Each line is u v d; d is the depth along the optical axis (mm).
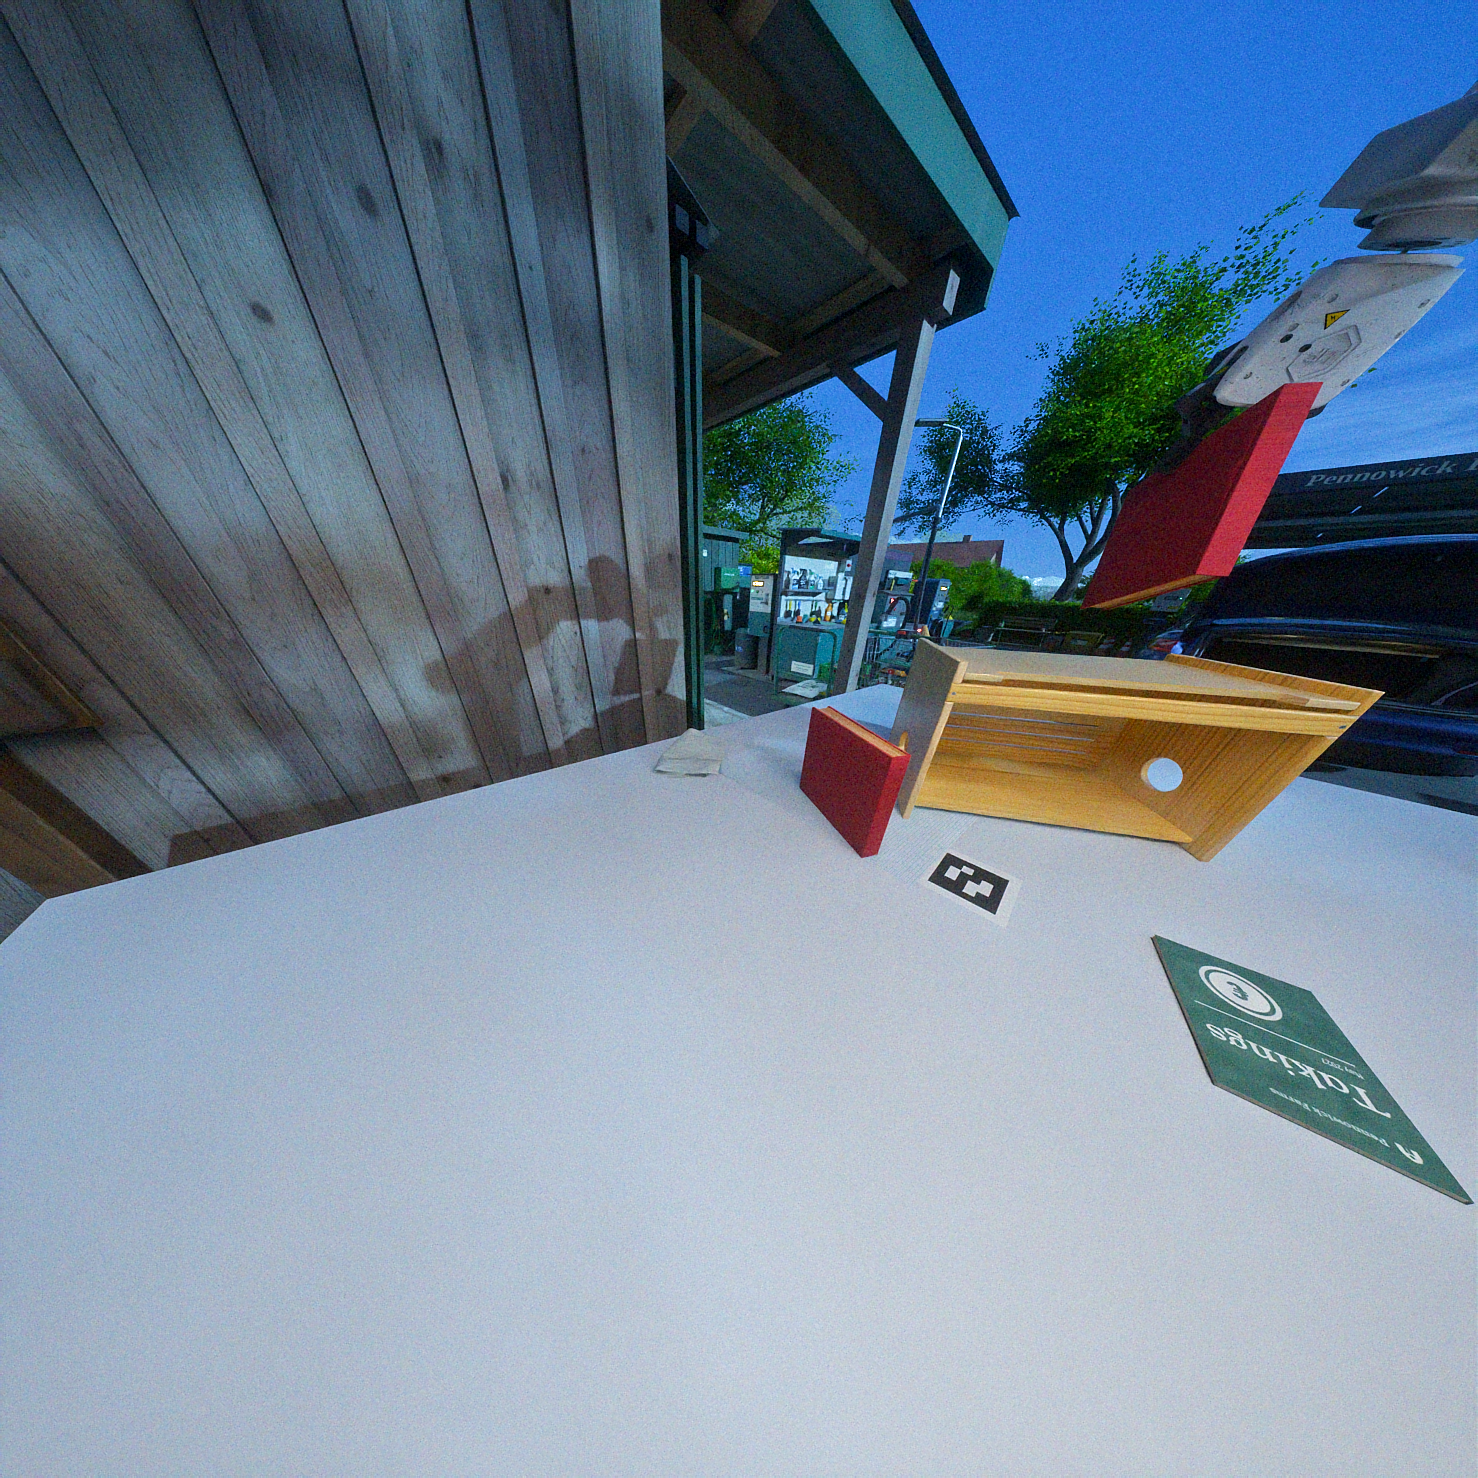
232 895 388
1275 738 441
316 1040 271
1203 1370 167
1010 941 372
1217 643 3093
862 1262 190
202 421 514
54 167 401
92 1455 142
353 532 644
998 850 506
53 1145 217
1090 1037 293
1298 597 2544
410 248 563
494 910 383
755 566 8246
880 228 1122
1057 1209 210
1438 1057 289
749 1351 167
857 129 939
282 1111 235
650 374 825
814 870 456
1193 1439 153
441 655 795
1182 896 439
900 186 1074
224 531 562
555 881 423
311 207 494
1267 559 2263
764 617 4108
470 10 508
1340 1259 197
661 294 779
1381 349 313
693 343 895
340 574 654
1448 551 1890
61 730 544
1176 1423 156
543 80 576
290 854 446
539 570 845
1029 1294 184
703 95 780
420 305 590
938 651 532
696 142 970
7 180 390
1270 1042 290
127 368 468
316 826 780
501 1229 196
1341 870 495
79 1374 157
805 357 1612
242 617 606
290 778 723
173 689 592
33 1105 233
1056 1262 193
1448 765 2057
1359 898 447
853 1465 146
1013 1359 168
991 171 1043
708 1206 206
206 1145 220
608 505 880
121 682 559
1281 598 2594
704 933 367
